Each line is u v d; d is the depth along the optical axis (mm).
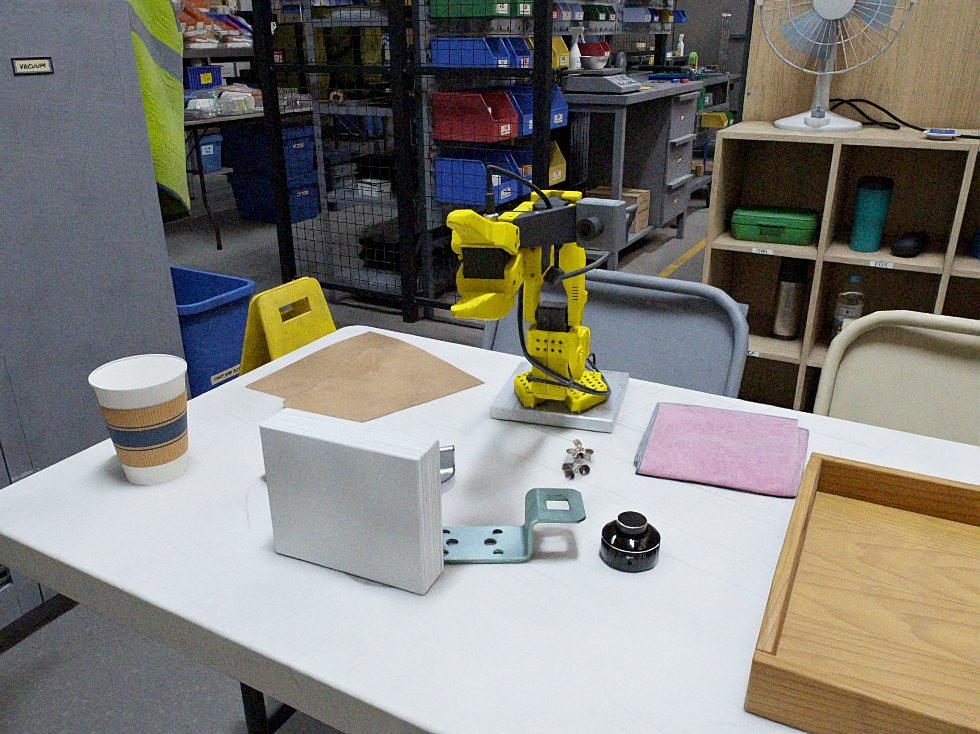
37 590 1640
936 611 606
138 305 1728
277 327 1842
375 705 540
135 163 1658
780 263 2153
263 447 653
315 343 1168
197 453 863
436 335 3325
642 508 756
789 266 2118
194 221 5410
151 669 1581
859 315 2054
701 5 9422
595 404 930
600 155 4483
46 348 1561
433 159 3261
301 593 645
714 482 790
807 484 676
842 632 585
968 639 578
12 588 1591
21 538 719
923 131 1893
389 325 3444
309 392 980
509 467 830
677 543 704
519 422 926
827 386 1157
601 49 4050
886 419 1145
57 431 1614
